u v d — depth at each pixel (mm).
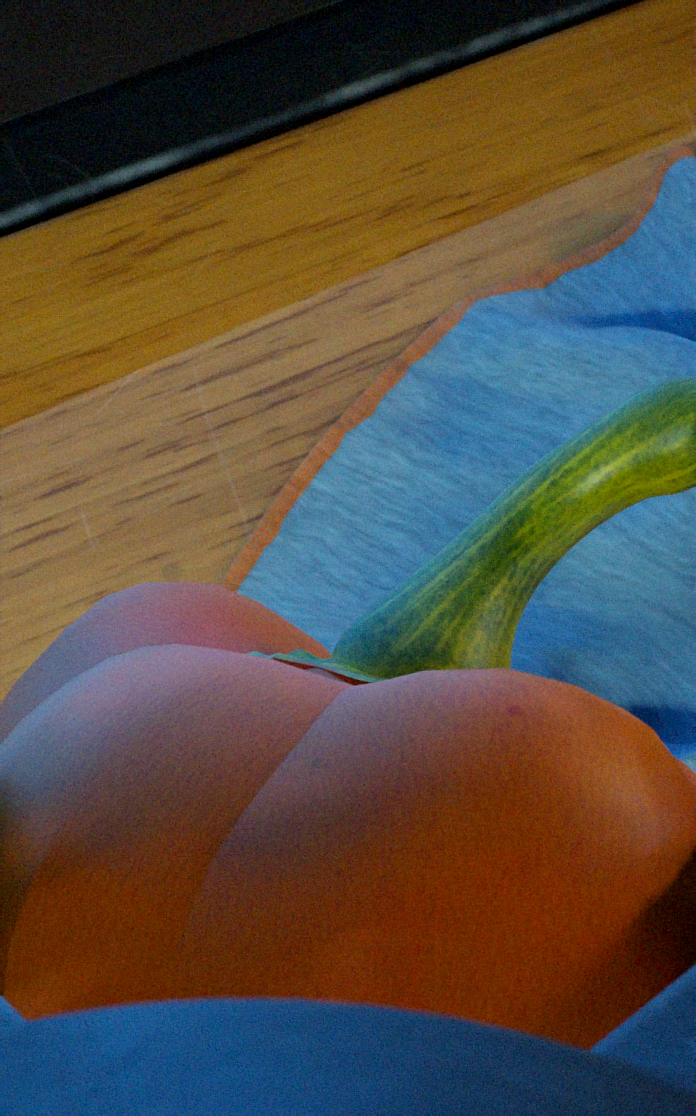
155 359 579
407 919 200
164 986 205
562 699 209
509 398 566
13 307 587
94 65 577
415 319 583
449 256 592
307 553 550
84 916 207
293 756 210
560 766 204
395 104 615
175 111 615
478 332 575
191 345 580
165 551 553
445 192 601
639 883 204
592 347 549
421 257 592
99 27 569
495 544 237
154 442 567
